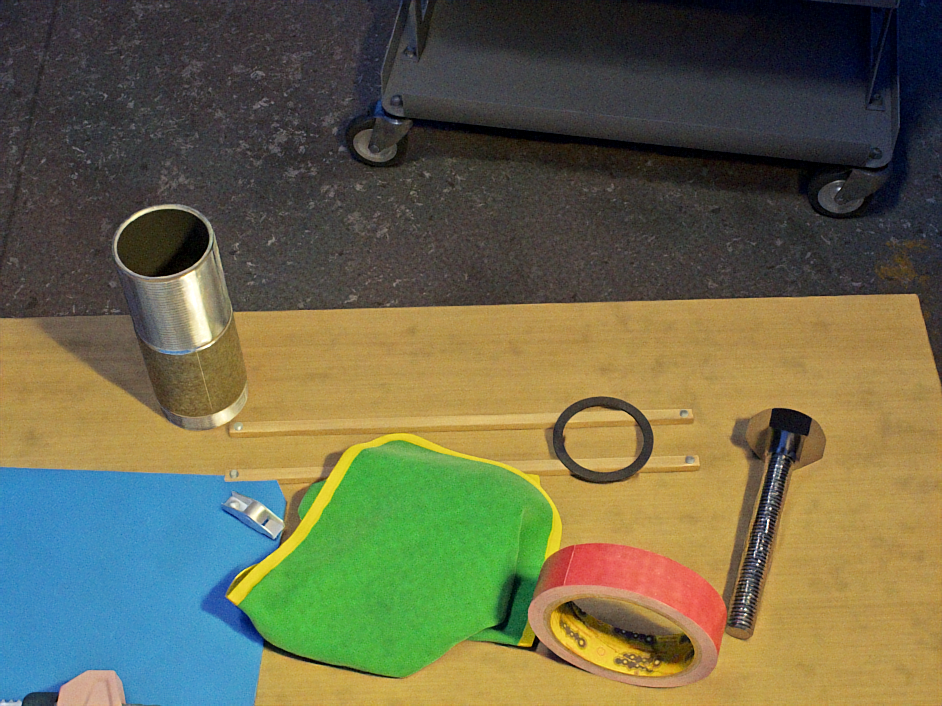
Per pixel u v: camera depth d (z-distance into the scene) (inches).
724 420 38.68
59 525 36.35
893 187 87.20
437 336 40.24
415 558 35.07
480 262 83.40
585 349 40.03
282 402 38.88
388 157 86.83
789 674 34.40
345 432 38.19
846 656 34.69
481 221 85.25
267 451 37.95
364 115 85.22
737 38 87.61
